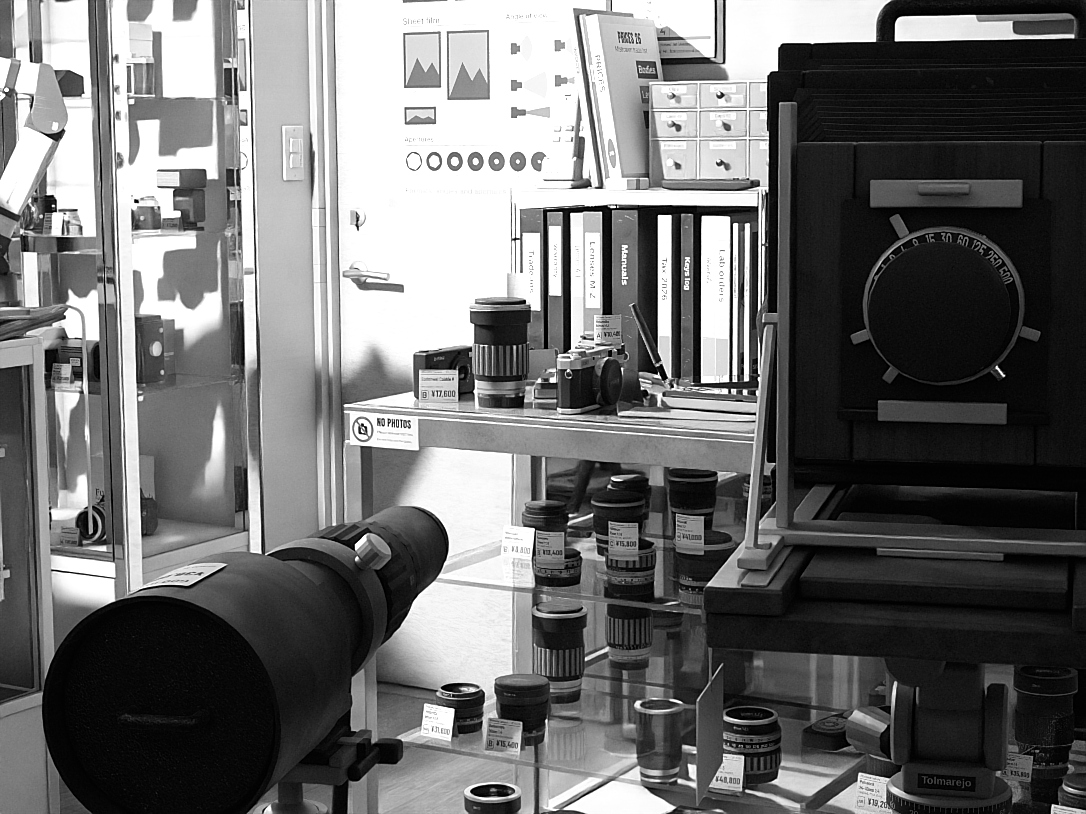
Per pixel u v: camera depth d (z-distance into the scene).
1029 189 0.975
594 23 3.787
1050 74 1.152
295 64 4.636
